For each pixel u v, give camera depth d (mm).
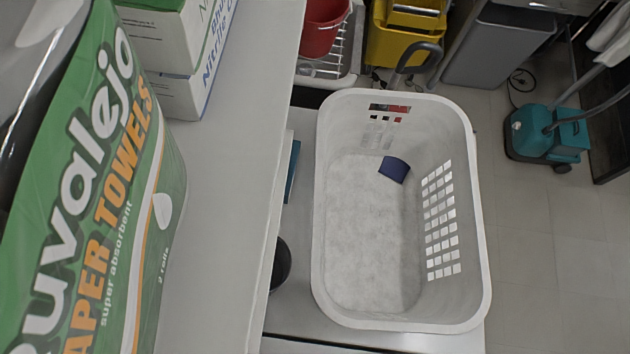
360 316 936
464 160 1029
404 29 2283
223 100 388
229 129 377
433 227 1133
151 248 259
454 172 1066
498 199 2365
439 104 1077
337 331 1093
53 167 142
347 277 1145
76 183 159
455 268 1184
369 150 1273
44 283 141
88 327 176
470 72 2513
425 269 1146
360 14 1947
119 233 206
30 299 133
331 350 1074
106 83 170
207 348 305
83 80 152
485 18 2612
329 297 1114
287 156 814
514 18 2569
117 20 180
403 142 1229
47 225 141
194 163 361
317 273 879
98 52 160
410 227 1215
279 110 389
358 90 1064
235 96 391
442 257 1069
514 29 2148
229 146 370
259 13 433
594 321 2140
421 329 853
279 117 386
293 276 1139
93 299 179
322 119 1023
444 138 1125
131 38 283
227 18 398
